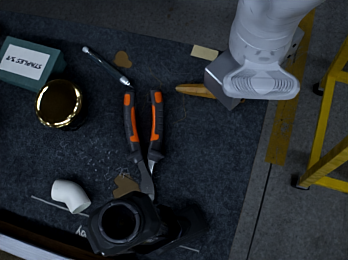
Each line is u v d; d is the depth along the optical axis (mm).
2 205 694
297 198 1473
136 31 1724
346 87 1560
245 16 413
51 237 670
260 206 1481
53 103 659
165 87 716
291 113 1557
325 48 1611
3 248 611
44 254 602
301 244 1429
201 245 641
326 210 1449
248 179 660
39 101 663
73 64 749
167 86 716
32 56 707
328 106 1337
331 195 1461
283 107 1567
